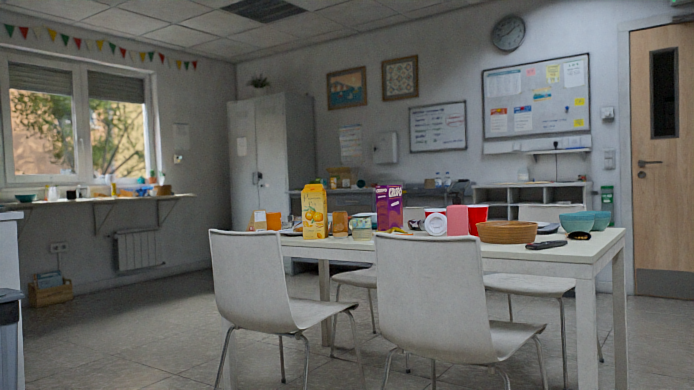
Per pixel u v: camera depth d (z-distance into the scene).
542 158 4.233
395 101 5.024
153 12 4.414
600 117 3.967
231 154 5.734
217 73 6.095
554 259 1.460
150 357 2.875
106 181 4.965
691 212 3.658
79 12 4.362
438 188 4.237
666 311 3.427
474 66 4.537
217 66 6.097
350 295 4.222
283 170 5.281
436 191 4.246
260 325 1.873
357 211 5.355
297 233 2.179
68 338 3.321
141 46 5.265
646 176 3.807
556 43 4.129
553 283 2.513
